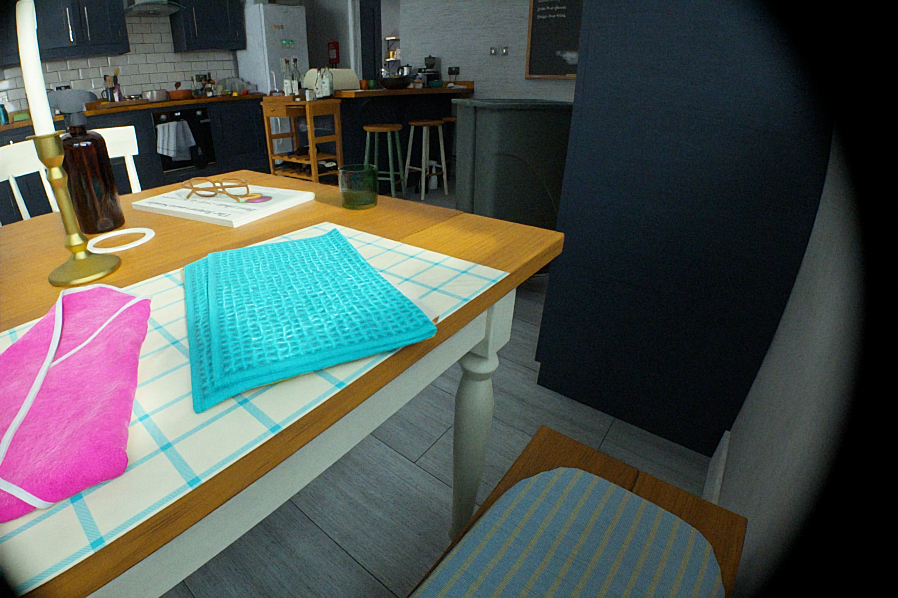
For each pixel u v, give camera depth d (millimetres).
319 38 5538
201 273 444
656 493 540
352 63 5302
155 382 298
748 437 808
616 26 908
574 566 424
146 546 206
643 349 1141
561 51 3447
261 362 291
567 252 1199
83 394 276
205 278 430
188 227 642
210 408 273
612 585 399
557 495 510
